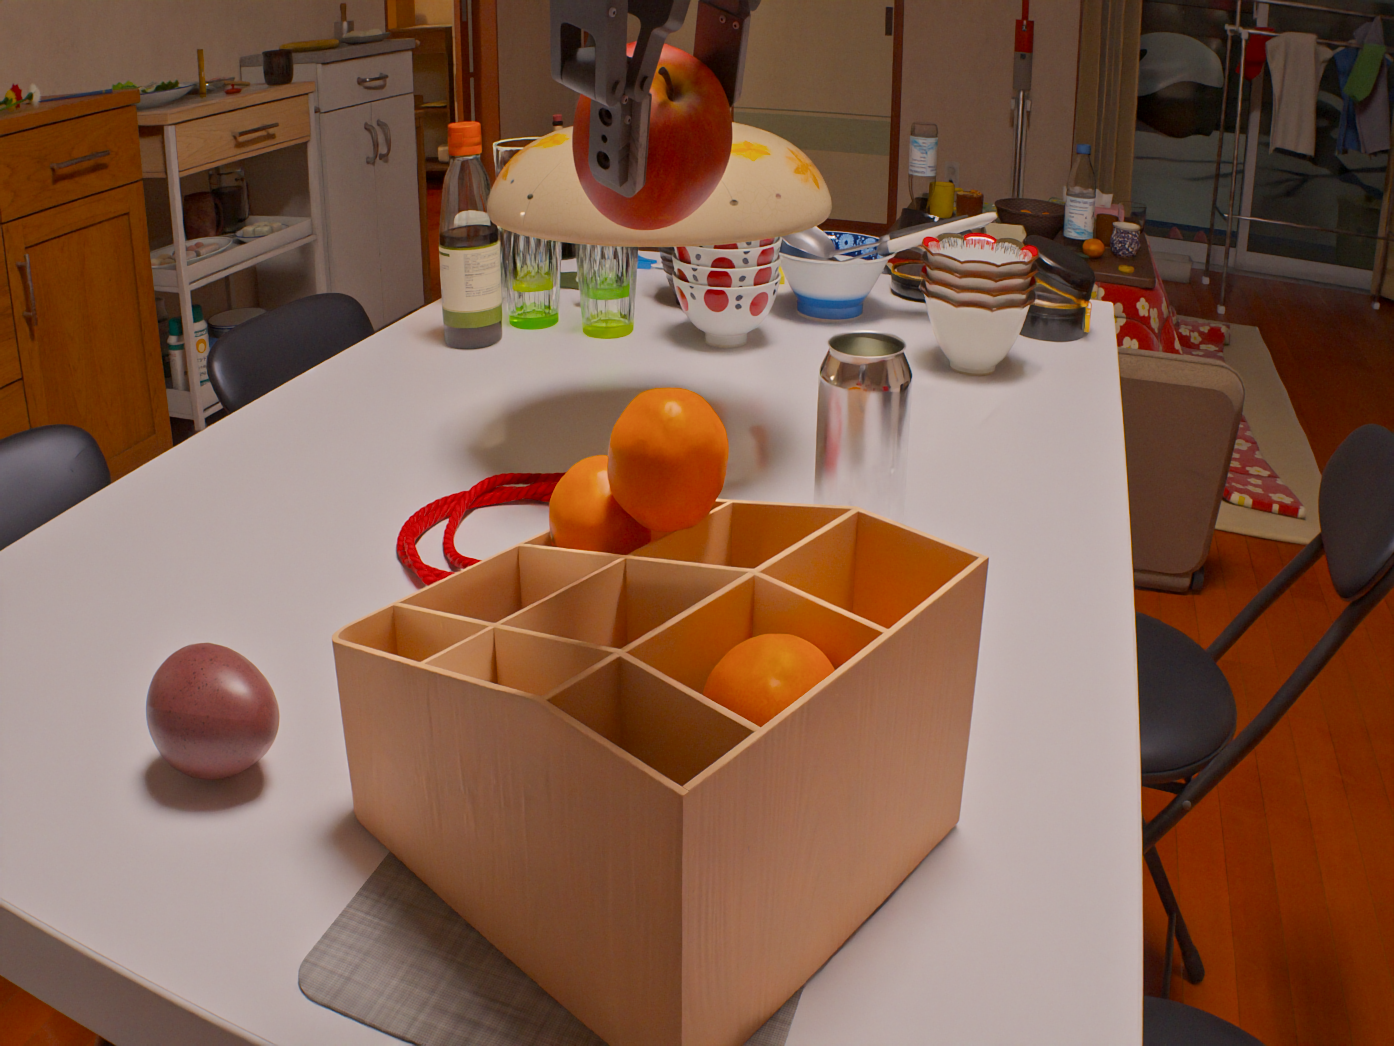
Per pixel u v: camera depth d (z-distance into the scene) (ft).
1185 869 5.053
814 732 1.293
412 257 12.644
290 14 11.626
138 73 9.660
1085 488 2.816
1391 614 7.052
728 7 1.454
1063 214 10.428
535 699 1.270
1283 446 9.648
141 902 1.537
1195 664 3.725
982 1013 1.382
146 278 8.530
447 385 3.517
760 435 3.134
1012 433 3.148
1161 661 3.729
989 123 16.432
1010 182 16.587
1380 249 14.451
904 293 4.369
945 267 3.446
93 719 1.934
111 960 1.433
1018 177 15.834
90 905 1.522
